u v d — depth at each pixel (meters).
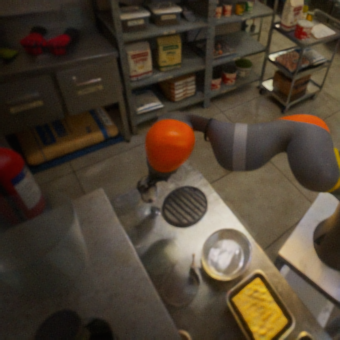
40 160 2.046
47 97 1.773
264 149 0.784
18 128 1.765
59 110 1.871
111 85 2.016
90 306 0.473
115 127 2.376
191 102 2.775
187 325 0.914
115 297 0.489
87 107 1.991
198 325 0.920
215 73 2.950
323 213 1.418
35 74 1.644
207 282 1.015
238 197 2.271
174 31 2.192
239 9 2.552
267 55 2.989
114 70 1.985
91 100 1.981
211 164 2.456
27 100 1.706
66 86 1.811
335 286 1.175
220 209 1.230
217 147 0.776
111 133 2.338
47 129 2.182
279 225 2.162
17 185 1.007
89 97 1.958
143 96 2.588
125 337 0.453
